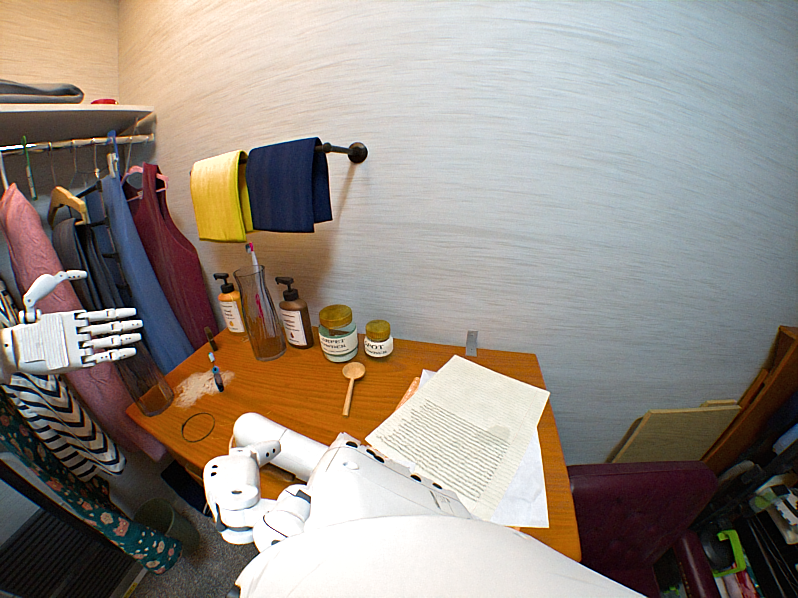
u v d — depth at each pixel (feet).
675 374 1.630
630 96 0.985
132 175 2.114
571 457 2.353
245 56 1.369
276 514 0.191
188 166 1.896
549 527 0.753
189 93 1.569
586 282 1.568
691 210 1.126
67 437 0.821
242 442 0.877
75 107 0.942
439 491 0.352
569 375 1.911
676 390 1.687
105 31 1.167
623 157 1.165
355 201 1.728
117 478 1.974
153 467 2.569
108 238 1.603
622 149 1.147
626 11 0.731
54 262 0.813
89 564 1.094
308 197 1.265
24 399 0.623
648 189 1.189
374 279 1.956
